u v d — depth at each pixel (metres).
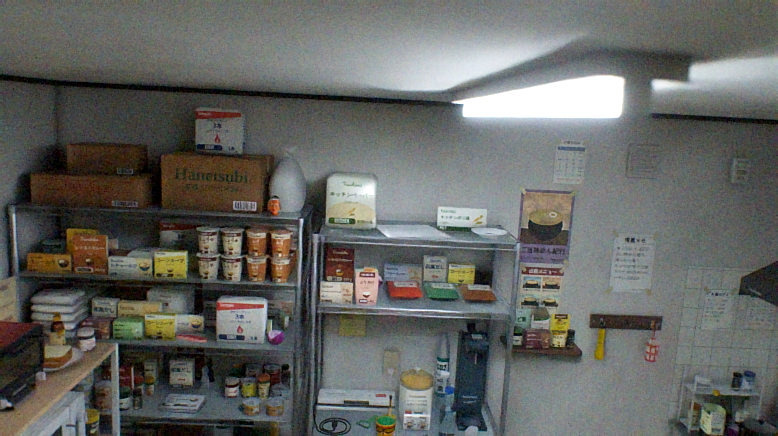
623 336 3.012
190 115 2.775
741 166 2.857
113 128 2.775
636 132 2.847
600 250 2.936
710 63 0.722
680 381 3.059
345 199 2.538
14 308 2.285
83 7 0.547
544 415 3.070
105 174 2.503
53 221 2.774
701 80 0.959
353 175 2.567
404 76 1.234
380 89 1.887
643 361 3.037
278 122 2.792
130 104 2.760
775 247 2.959
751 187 2.906
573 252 2.934
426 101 2.784
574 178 2.873
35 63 1.474
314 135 2.806
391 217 2.880
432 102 2.785
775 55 0.621
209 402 3.007
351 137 2.813
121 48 0.941
